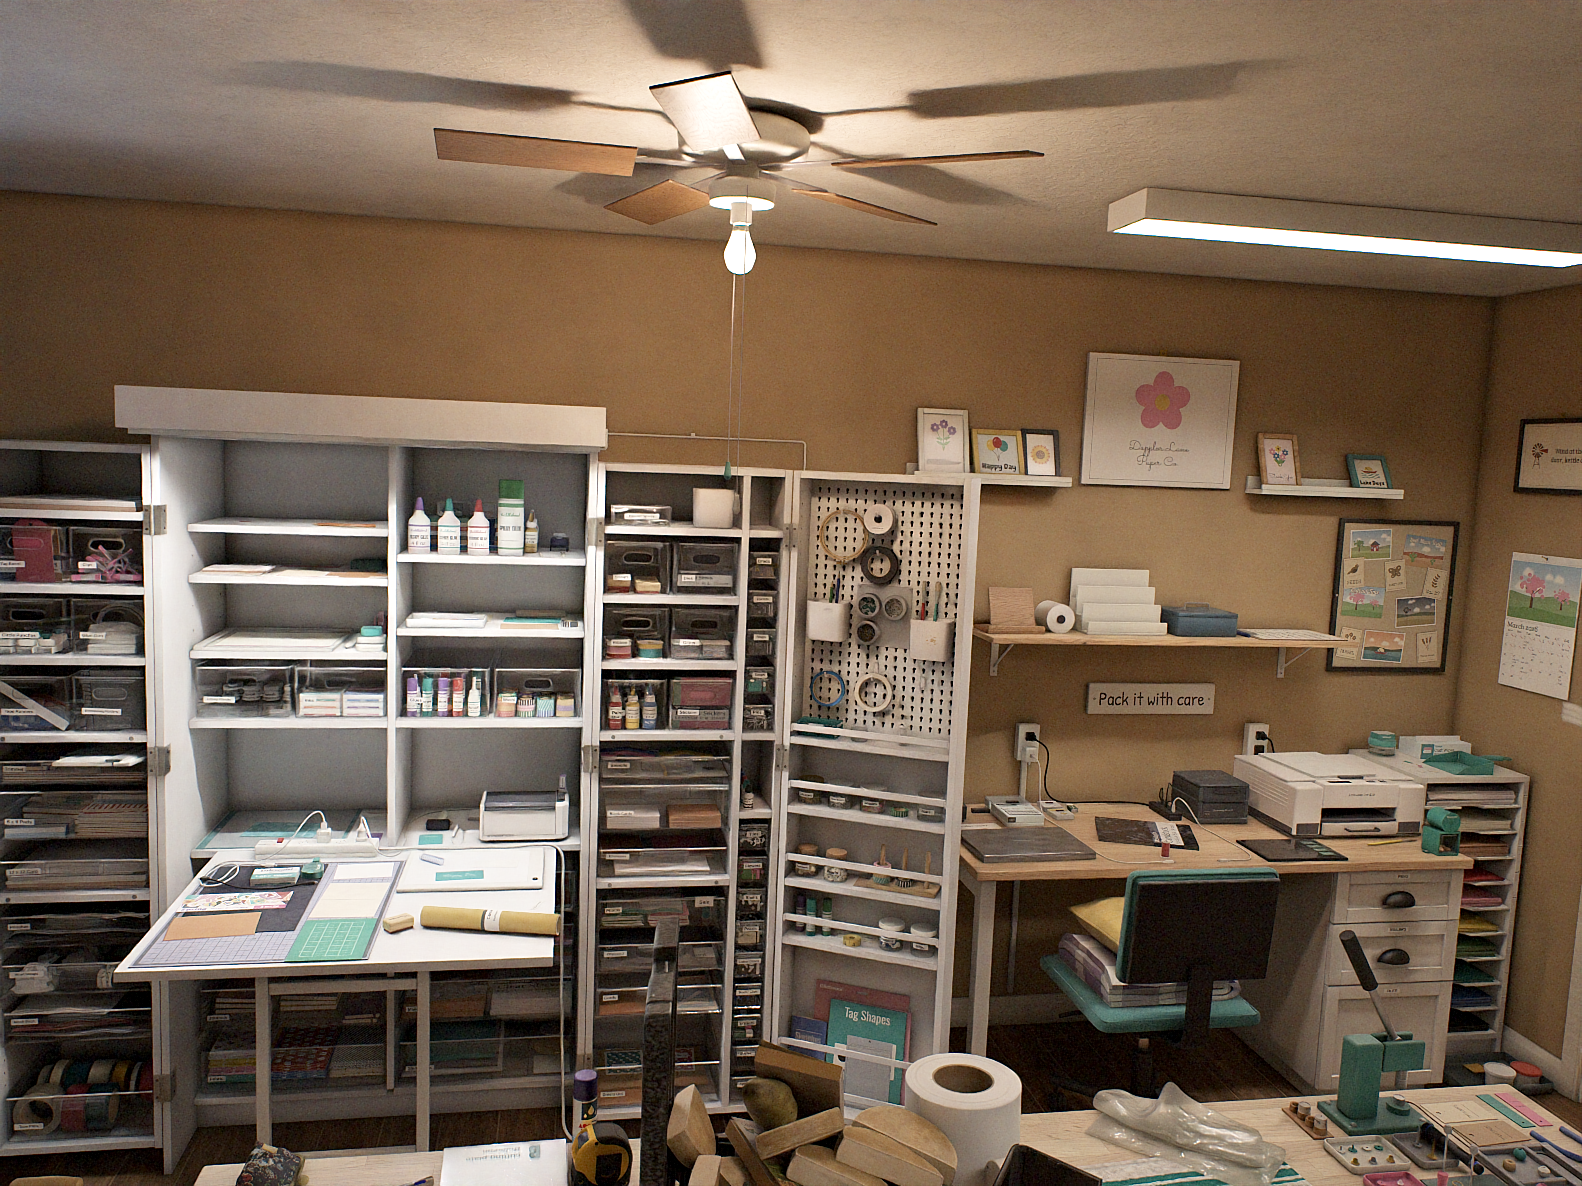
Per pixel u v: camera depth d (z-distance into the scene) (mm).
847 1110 3226
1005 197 2804
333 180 2911
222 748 3377
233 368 3341
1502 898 3877
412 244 3387
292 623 3421
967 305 3691
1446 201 2667
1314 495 3862
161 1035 2958
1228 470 3887
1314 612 4021
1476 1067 3796
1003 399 3745
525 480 3491
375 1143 3166
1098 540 3855
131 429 2659
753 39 1804
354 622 3451
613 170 2242
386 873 2991
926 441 3683
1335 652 4042
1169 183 2603
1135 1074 3269
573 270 3472
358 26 1816
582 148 2150
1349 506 3999
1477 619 4064
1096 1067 3719
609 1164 1515
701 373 3571
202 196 3173
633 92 2096
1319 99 1982
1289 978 3654
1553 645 3742
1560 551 3730
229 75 2091
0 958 2906
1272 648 4008
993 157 2053
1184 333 3826
